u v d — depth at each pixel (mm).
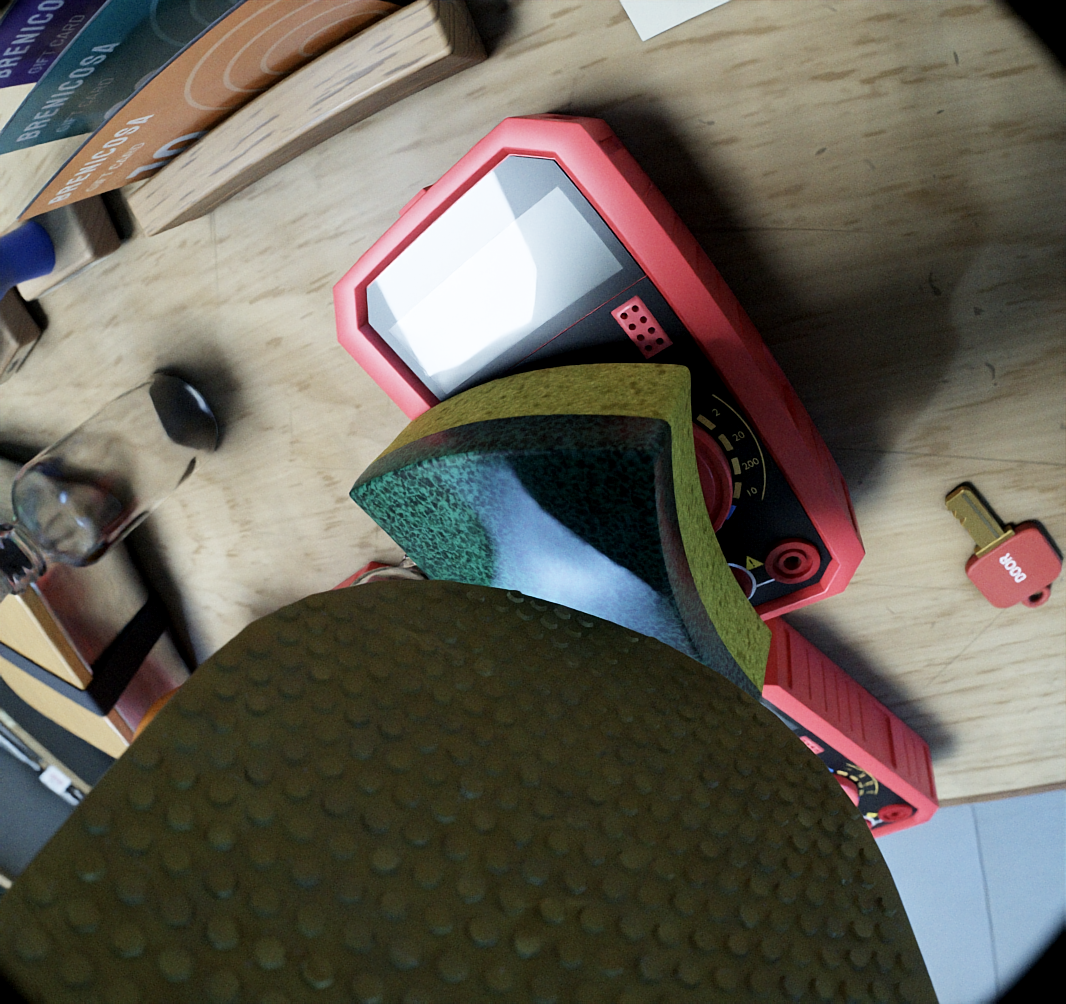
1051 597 150
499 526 111
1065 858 686
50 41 87
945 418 132
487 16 108
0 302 184
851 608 177
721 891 56
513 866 54
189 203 129
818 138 105
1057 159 88
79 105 97
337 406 186
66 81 83
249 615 283
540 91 116
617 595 110
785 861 62
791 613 186
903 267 115
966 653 174
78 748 1562
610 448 88
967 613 164
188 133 113
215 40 73
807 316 130
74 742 1555
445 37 94
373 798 56
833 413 142
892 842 888
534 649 89
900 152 101
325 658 72
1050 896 655
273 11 72
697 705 87
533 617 96
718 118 109
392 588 91
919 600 167
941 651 177
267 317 173
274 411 195
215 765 52
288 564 246
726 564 129
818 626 186
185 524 253
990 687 180
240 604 279
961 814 856
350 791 56
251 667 66
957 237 106
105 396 217
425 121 126
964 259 109
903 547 158
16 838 1296
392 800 57
